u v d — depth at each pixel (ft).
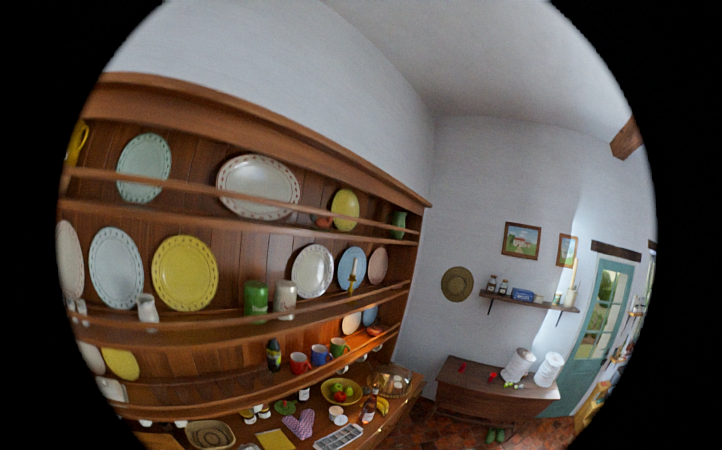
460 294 5.914
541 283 4.222
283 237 2.614
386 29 2.751
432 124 6.713
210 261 1.778
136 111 0.481
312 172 2.829
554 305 3.477
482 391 3.379
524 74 2.488
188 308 1.515
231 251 2.039
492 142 5.487
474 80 3.811
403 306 4.495
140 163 0.960
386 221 4.326
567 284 3.524
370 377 3.906
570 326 3.077
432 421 4.471
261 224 1.641
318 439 1.897
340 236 2.402
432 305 6.529
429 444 3.302
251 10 1.147
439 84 4.603
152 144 1.024
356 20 2.534
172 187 0.933
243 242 2.156
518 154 4.890
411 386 3.591
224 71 1.426
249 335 1.596
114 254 0.791
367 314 4.552
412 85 5.024
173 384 1.085
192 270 1.618
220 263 1.934
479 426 3.570
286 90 2.200
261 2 1.150
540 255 4.362
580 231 3.329
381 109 3.988
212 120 1.046
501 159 5.313
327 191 3.121
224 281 1.985
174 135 1.231
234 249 2.069
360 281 3.999
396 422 4.022
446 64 3.551
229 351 2.003
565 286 3.569
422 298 6.789
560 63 1.169
